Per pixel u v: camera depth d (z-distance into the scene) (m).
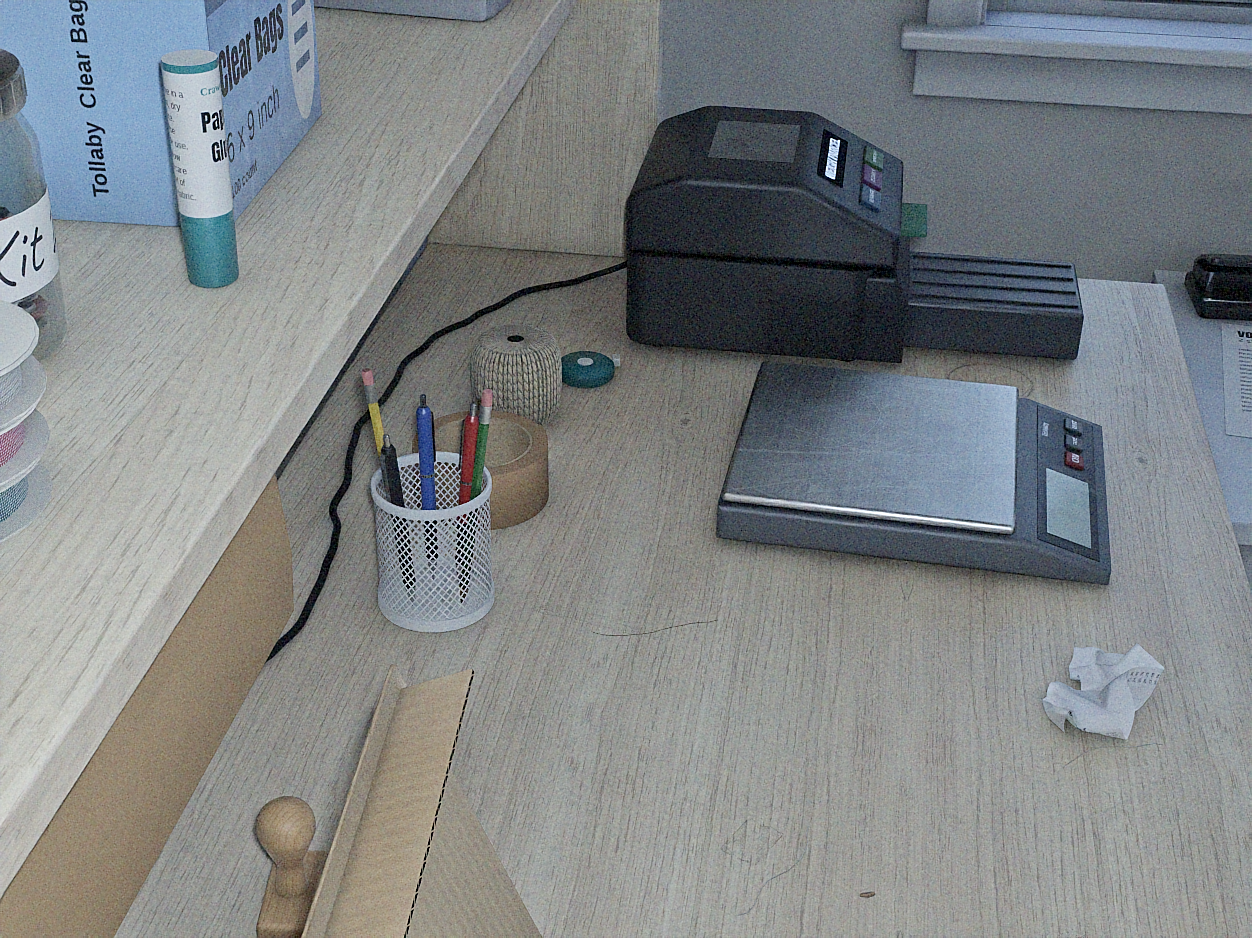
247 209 0.810
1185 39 2.039
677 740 1.111
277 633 0.807
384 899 0.597
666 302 1.559
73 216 0.793
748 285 1.539
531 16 1.091
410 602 1.234
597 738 1.112
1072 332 1.558
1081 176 2.157
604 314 1.657
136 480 0.597
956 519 1.260
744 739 1.113
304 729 1.116
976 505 1.276
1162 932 0.973
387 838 0.626
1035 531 1.269
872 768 1.091
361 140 0.892
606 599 1.246
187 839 1.026
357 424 1.451
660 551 1.302
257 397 0.651
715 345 1.573
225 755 1.092
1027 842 1.035
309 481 1.382
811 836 1.036
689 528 1.330
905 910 0.985
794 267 1.524
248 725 1.118
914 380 1.447
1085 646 1.206
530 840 1.030
